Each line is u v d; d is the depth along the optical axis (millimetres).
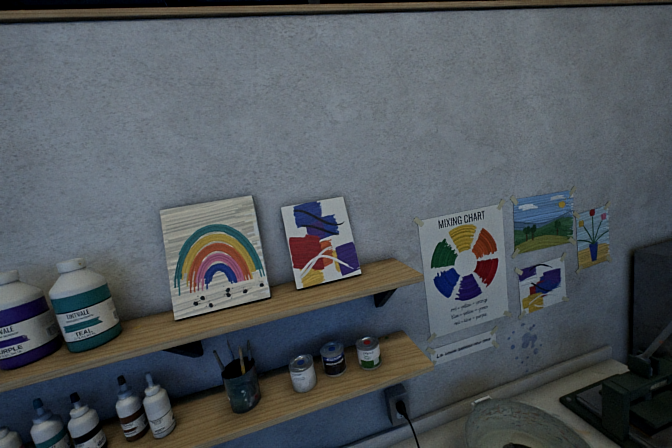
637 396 841
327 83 793
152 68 687
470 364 1050
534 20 929
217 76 724
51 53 637
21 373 551
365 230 878
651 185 1162
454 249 966
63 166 669
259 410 703
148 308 754
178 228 715
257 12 718
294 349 871
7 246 662
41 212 670
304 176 811
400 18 820
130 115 689
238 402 694
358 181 852
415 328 970
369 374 767
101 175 690
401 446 980
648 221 1185
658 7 1050
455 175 931
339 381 759
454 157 922
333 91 800
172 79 700
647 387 847
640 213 1167
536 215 1034
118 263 723
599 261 1143
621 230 1153
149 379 660
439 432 1008
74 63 649
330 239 793
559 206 1055
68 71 648
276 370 852
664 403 867
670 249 1110
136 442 667
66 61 645
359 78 813
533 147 993
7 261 666
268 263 818
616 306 1205
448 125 901
